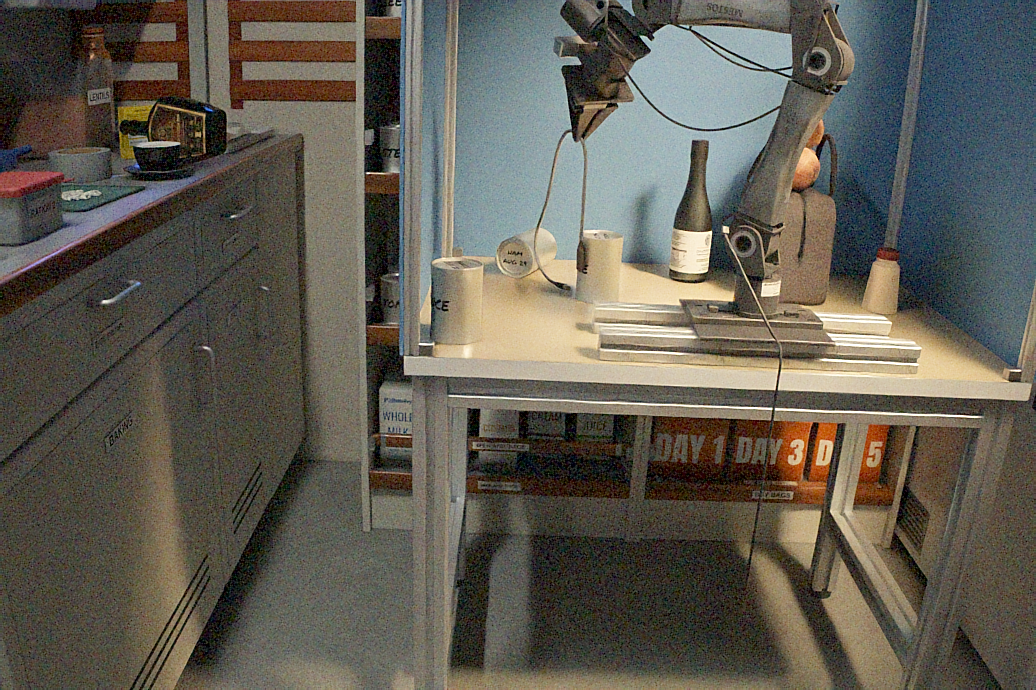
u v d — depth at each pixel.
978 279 1.439
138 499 1.373
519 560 2.149
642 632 1.900
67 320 1.119
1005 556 1.708
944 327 1.506
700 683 1.747
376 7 1.964
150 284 1.391
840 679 1.761
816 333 1.283
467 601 1.985
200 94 2.201
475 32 1.679
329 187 2.329
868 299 1.574
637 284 1.675
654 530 2.252
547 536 2.257
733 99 1.711
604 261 1.517
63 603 1.123
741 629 1.916
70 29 2.188
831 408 1.305
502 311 1.483
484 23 1.673
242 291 1.892
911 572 2.136
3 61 1.892
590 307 1.523
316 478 2.495
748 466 2.240
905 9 1.640
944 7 1.560
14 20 1.919
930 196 1.628
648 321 1.390
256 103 2.255
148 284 1.382
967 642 1.873
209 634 1.827
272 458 2.204
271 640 1.822
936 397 1.285
